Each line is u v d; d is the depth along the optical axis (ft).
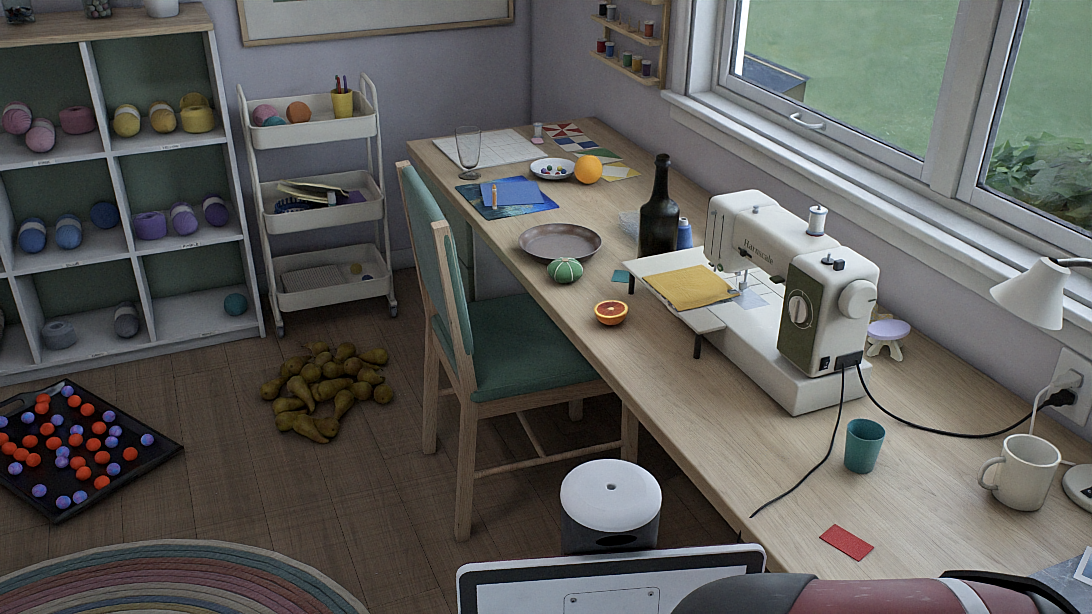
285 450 9.125
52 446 8.974
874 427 5.089
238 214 10.354
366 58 11.096
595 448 8.098
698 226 7.909
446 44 11.414
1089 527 4.716
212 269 11.441
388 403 9.826
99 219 10.242
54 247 9.976
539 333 8.062
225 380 10.187
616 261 7.319
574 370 7.578
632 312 6.612
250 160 10.471
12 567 7.746
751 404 5.637
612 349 6.177
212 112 9.878
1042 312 4.299
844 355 5.411
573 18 10.555
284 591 7.509
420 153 9.431
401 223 12.287
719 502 4.929
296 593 7.498
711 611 1.582
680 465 5.271
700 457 5.190
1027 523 4.739
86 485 8.589
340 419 9.575
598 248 7.300
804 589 1.618
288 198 11.019
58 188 10.296
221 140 9.728
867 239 6.737
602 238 7.688
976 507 4.842
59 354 10.205
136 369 10.367
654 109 9.245
